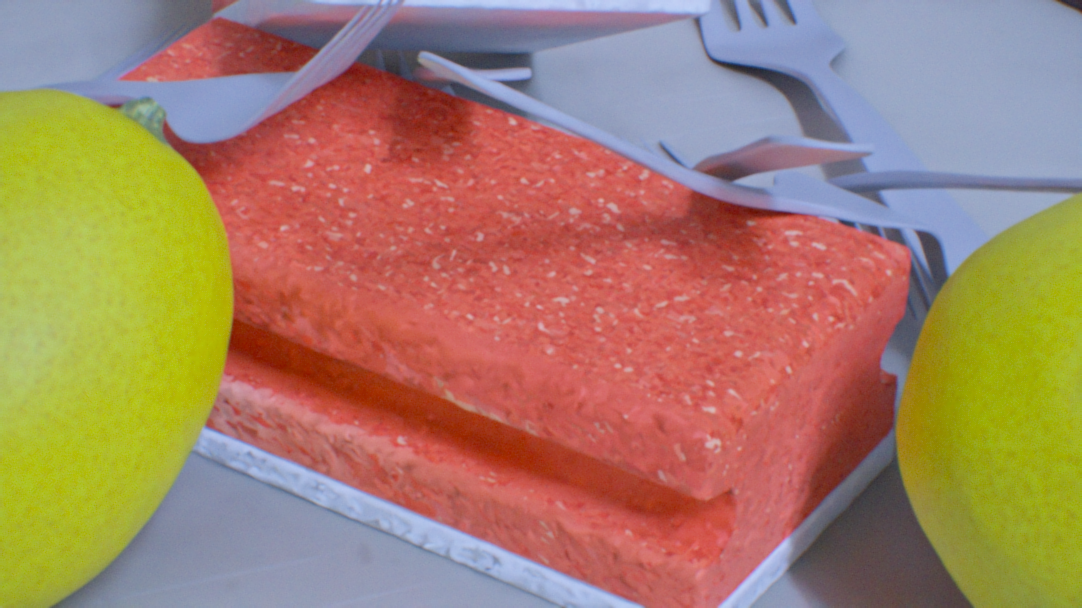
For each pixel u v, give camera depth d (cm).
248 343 54.5
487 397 50.4
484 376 50.2
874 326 52.5
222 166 54.7
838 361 51.7
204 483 54.4
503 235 52.9
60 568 48.5
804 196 54.0
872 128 62.6
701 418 48.5
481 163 54.9
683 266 52.2
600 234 53.0
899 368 57.7
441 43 64.1
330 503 53.7
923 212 59.9
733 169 53.2
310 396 53.6
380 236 52.8
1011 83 66.9
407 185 54.3
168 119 53.8
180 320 48.7
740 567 50.9
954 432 46.4
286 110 56.4
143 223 48.4
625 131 64.9
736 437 49.0
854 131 62.5
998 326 46.0
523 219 53.4
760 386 49.5
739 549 50.5
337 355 51.9
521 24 56.9
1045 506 45.3
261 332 54.3
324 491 53.6
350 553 52.8
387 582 52.2
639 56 67.7
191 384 49.0
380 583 52.2
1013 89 66.7
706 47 67.8
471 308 51.0
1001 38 68.6
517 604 51.7
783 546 52.2
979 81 66.9
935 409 46.9
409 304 51.1
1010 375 45.6
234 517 53.6
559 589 51.5
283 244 52.6
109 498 48.3
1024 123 65.4
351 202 53.8
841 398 52.3
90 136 48.9
